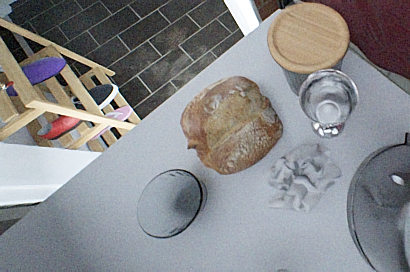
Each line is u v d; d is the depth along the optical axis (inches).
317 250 15.36
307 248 15.40
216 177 16.95
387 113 18.81
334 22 14.40
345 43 13.62
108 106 49.39
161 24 62.79
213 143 14.76
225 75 19.93
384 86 19.66
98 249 15.29
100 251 15.25
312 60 13.42
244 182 16.84
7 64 31.76
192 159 17.40
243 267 14.99
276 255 15.24
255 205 16.30
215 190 16.63
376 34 17.21
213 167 15.13
